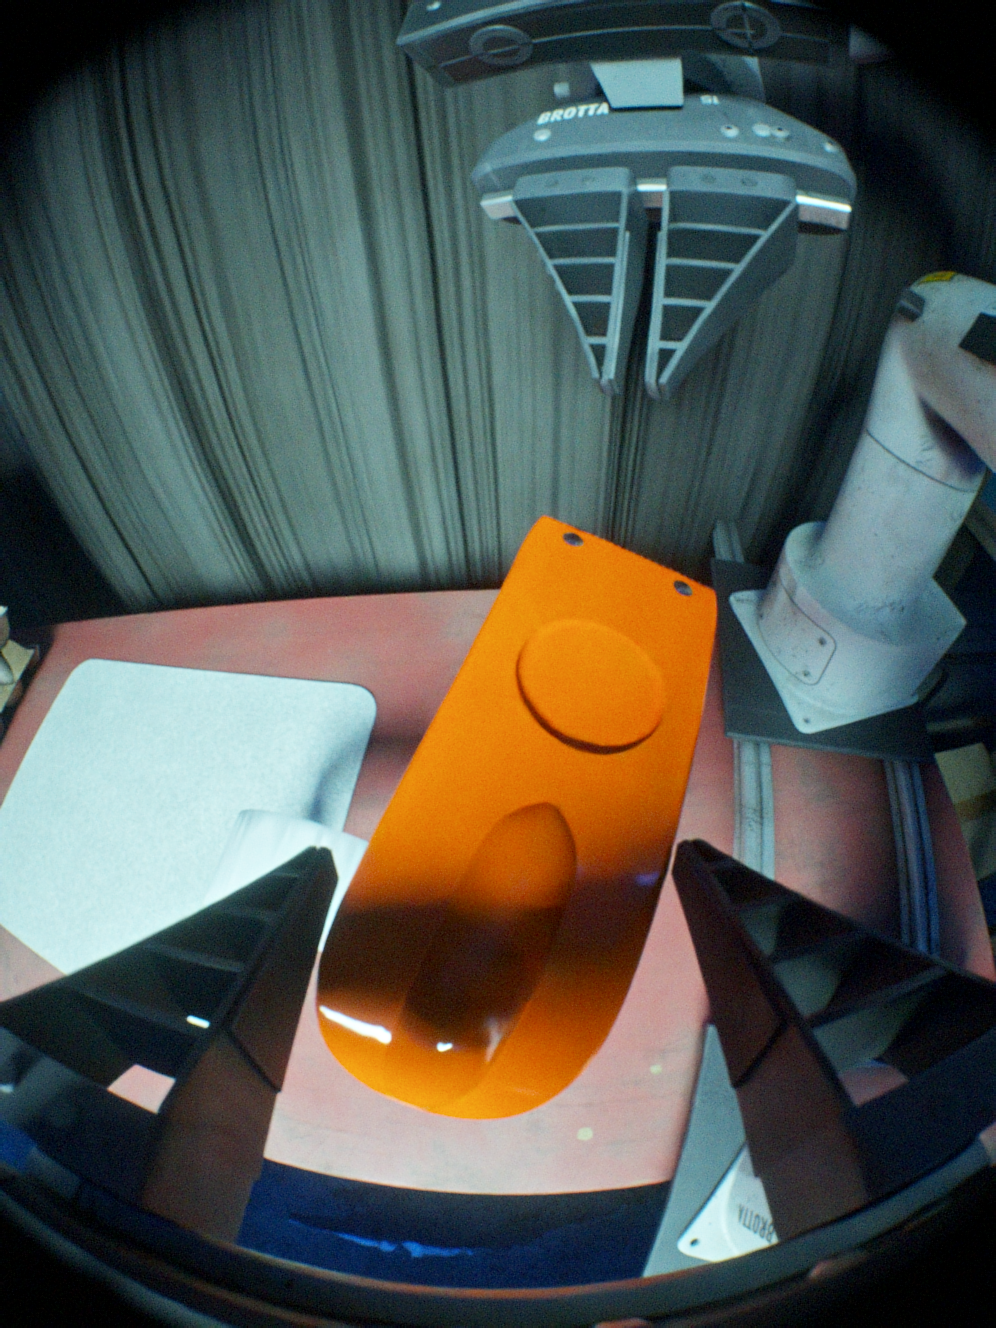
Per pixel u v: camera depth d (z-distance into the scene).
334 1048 0.071
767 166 0.073
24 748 0.338
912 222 0.237
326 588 0.730
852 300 0.350
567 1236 0.467
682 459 0.534
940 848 0.238
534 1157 0.165
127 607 0.659
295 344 0.426
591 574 0.128
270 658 0.387
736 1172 0.125
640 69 0.063
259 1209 0.481
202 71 0.162
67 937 0.230
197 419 0.447
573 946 0.079
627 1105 0.180
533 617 0.115
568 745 0.103
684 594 0.130
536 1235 0.474
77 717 0.355
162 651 0.403
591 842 0.089
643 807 0.094
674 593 0.130
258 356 0.443
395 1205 0.523
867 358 0.394
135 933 0.239
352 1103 0.186
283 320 0.407
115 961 0.051
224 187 0.283
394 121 0.229
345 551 0.660
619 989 0.076
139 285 0.300
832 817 0.269
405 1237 0.472
